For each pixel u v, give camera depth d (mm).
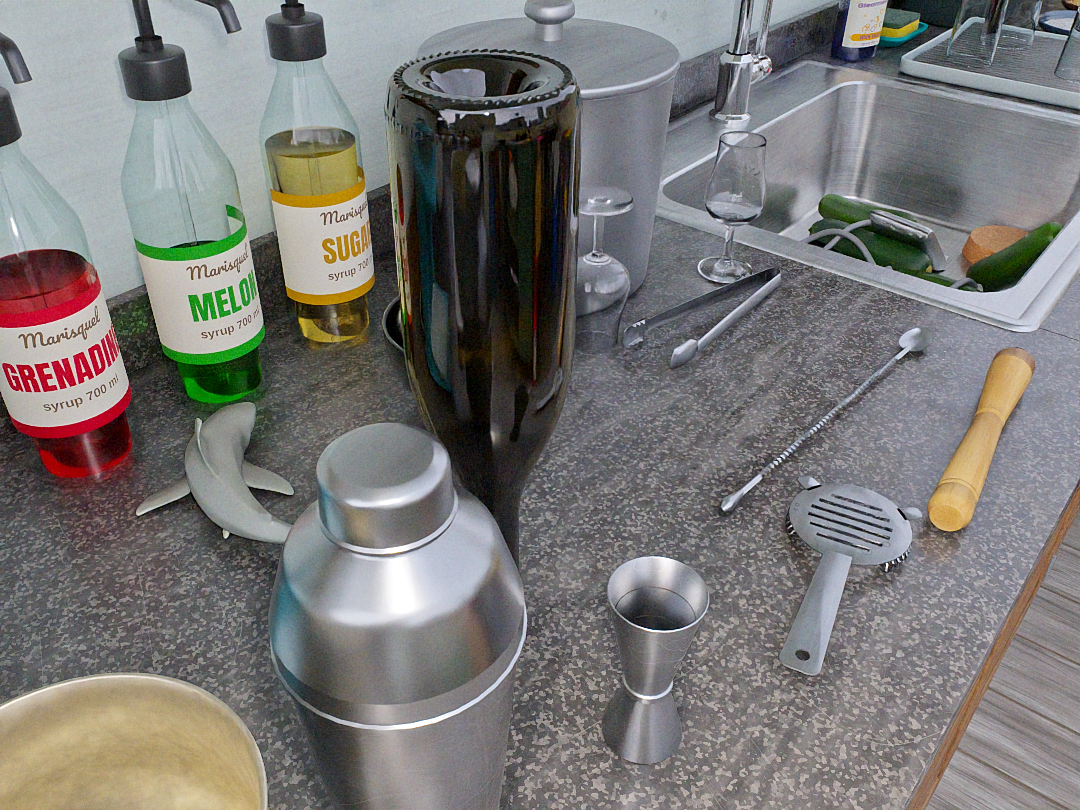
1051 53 1435
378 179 894
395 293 847
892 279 873
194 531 596
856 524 589
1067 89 1292
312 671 302
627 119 723
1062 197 1266
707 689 502
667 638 411
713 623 539
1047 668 1636
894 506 603
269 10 737
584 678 507
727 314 823
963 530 604
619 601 443
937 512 596
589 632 533
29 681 502
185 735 299
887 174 1400
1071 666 1640
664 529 602
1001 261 1136
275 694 497
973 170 1323
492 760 354
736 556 583
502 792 453
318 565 300
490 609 309
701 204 1140
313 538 307
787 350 776
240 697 495
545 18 742
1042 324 814
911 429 691
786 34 1402
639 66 730
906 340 783
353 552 292
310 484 634
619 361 760
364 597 292
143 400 710
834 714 490
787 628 537
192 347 661
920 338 785
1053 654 1661
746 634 533
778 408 710
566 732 480
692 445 673
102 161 677
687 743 476
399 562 295
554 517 610
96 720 295
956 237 1342
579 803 449
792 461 659
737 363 760
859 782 459
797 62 1429
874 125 1384
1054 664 1643
